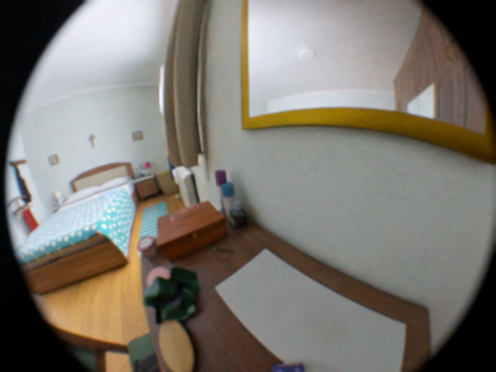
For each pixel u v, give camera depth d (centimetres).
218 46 31.1
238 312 15.6
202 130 62.5
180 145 49.9
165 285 15.2
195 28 29.4
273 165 31.8
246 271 25.3
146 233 114.2
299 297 17.9
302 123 19.7
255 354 7.9
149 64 95.7
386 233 13.6
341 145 17.8
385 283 12.6
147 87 146.5
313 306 15.3
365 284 16.0
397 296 9.2
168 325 9.2
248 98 27.6
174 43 29.3
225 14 20.3
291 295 18.7
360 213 17.6
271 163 32.1
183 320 12.2
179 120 45.0
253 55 20.9
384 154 12.2
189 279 19.4
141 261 22.5
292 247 32.5
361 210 17.4
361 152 15.3
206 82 46.0
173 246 25.3
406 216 10.3
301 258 28.3
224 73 34.4
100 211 63.3
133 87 124.5
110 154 135.7
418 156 7.6
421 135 5.7
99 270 40.6
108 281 41.0
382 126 9.9
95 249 41.3
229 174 51.3
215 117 47.6
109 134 123.1
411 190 9.4
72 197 63.5
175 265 24.7
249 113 29.3
